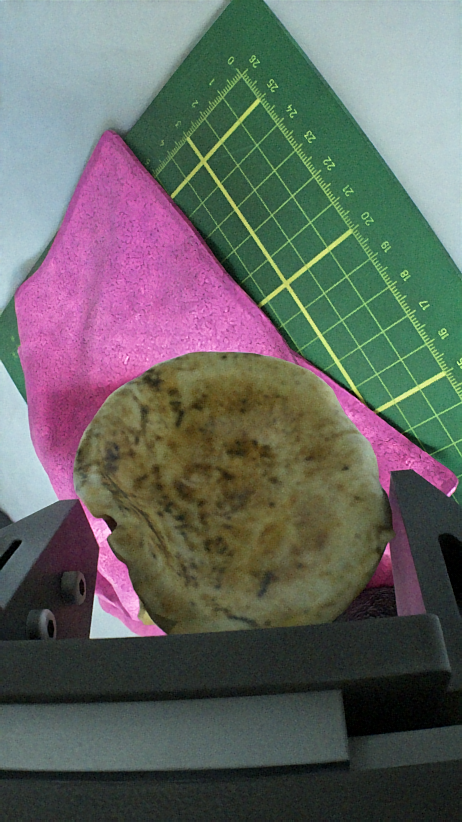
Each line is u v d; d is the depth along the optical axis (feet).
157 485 0.432
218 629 0.355
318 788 0.200
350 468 0.422
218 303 0.745
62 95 0.825
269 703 0.232
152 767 0.218
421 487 0.397
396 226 0.613
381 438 0.686
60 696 0.235
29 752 0.226
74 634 0.384
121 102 0.771
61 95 0.826
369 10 0.560
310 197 0.657
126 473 0.426
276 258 0.708
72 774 0.222
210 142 0.703
